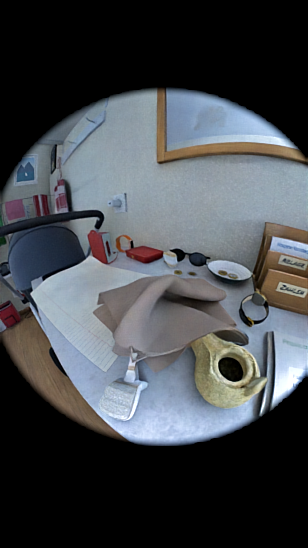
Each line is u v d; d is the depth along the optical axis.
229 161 0.241
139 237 0.511
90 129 0.395
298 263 0.153
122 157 0.400
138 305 0.118
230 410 0.060
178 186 0.343
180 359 0.115
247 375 0.065
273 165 0.186
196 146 0.248
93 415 0.380
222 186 0.280
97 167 0.494
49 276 0.258
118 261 0.379
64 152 0.630
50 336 0.122
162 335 0.124
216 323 0.115
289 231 0.193
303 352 0.076
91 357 0.109
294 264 0.159
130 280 0.270
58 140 0.540
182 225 0.388
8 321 0.717
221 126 0.195
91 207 0.634
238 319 0.162
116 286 0.246
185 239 0.401
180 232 0.401
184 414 0.064
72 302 0.192
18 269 0.300
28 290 0.397
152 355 0.095
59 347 0.111
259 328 0.141
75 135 0.494
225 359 0.103
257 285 0.212
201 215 0.343
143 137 0.322
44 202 0.772
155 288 0.131
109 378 0.092
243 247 0.310
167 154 0.296
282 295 0.159
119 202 0.469
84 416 0.355
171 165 0.325
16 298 0.923
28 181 0.768
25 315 0.985
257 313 0.167
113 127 0.353
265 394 0.059
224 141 0.214
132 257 0.378
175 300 0.199
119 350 0.091
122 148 0.382
